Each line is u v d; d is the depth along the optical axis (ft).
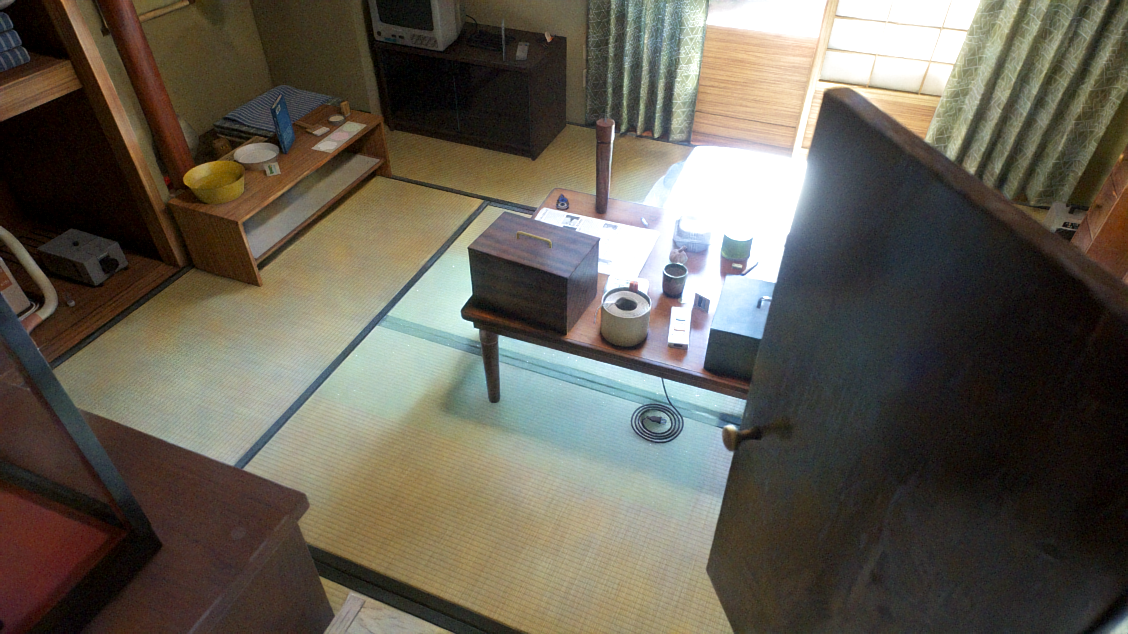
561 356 8.344
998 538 1.004
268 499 2.267
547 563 6.356
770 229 7.958
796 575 1.615
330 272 9.563
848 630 1.437
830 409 1.361
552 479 7.032
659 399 7.831
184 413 7.693
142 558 2.081
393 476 7.063
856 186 1.175
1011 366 0.931
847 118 1.171
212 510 2.238
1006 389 0.945
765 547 1.750
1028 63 9.678
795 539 1.590
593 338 6.601
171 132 8.989
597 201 8.099
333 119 10.616
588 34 11.552
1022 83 9.847
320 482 7.014
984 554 1.035
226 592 2.046
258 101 12.036
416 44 11.326
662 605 6.068
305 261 9.748
